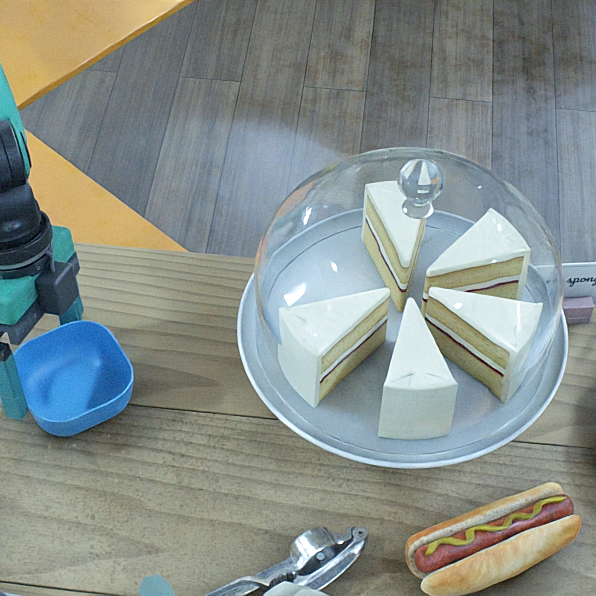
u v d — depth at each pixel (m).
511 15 2.729
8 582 1.070
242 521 1.109
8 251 1.051
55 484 1.130
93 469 1.140
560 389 1.200
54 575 1.074
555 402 1.191
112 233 2.304
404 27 2.698
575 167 2.443
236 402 1.188
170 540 1.097
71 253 1.136
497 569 1.042
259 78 2.590
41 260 1.076
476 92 2.572
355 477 1.138
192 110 2.529
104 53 1.613
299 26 2.695
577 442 1.163
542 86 2.587
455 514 1.116
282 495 1.126
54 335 1.184
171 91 2.563
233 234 2.324
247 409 1.183
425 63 2.626
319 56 2.635
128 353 1.221
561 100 2.561
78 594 1.063
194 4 2.739
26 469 1.139
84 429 1.146
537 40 2.678
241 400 1.189
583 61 2.638
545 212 2.368
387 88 2.576
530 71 2.615
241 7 2.733
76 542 1.094
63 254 1.123
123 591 1.066
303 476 1.139
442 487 1.133
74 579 1.072
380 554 1.091
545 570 1.082
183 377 1.205
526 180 2.419
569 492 1.130
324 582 1.050
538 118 2.527
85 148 2.460
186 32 2.679
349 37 2.675
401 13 2.727
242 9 2.729
